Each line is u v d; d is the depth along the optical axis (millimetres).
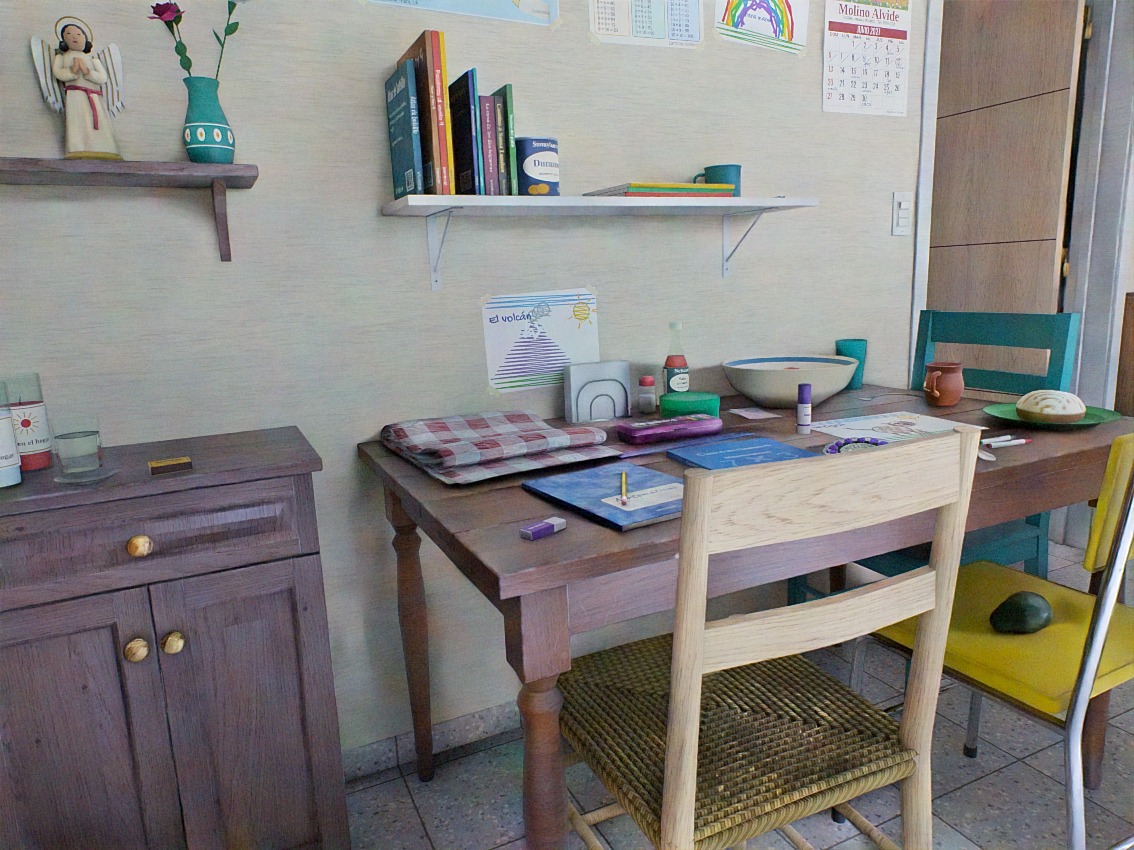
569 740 1070
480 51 1556
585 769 1675
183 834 1221
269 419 1488
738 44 1820
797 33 1888
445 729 1756
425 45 1304
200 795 1223
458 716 1772
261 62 1388
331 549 1581
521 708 940
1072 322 1705
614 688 1155
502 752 1747
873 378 2190
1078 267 2689
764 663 1205
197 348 1414
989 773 1614
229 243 1388
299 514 1221
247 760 1248
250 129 1397
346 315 1521
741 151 1871
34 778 1121
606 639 1922
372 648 1654
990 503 1274
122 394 1373
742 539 753
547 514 1035
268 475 1180
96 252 1323
